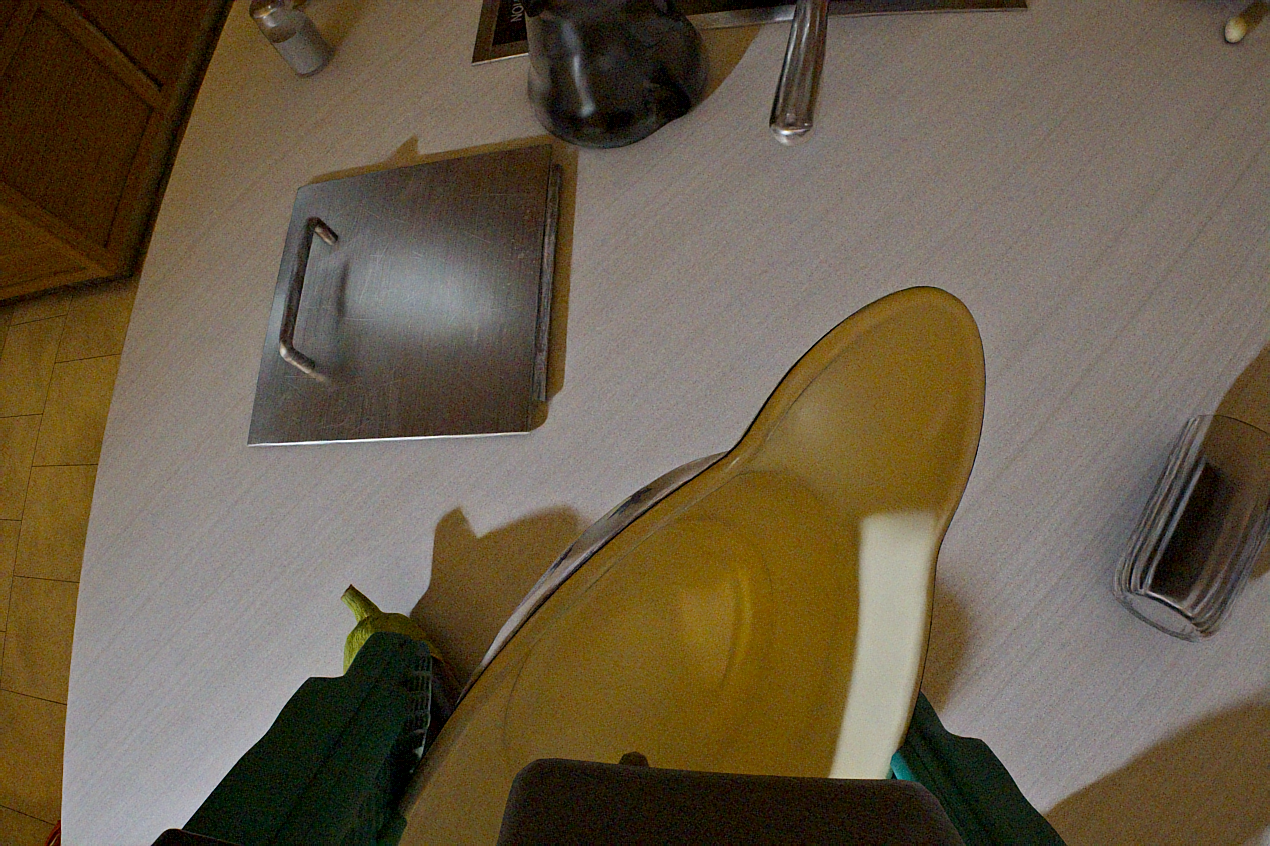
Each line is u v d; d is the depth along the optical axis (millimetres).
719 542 178
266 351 517
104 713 467
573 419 460
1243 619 349
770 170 485
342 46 611
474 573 444
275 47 634
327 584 461
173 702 458
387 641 132
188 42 1959
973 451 112
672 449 443
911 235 453
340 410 489
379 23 610
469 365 478
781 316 454
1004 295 430
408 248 516
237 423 512
